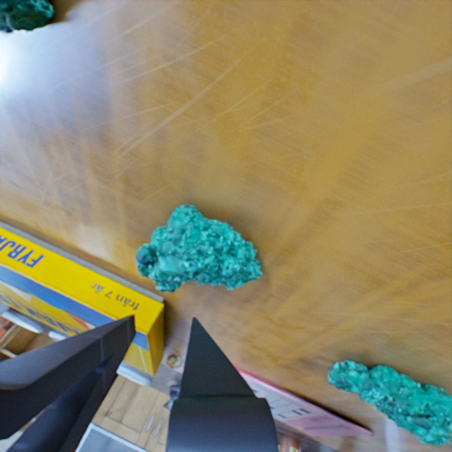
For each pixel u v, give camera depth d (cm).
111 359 10.0
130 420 181.6
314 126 10.4
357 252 14.4
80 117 14.6
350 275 15.9
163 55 10.5
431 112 8.8
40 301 34.7
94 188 19.1
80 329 39.3
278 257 17.2
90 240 25.8
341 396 32.2
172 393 74.9
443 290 14.1
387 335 19.1
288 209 14.0
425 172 10.2
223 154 13.0
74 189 20.2
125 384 192.4
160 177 15.8
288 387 37.5
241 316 25.8
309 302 19.7
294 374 32.6
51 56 12.4
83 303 27.1
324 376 29.4
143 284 29.0
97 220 22.4
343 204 12.5
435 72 8.0
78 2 10.3
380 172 10.8
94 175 18.0
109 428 175.8
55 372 7.2
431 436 20.0
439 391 21.4
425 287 14.4
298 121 10.5
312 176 12.1
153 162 15.1
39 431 8.0
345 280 16.4
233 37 9.2
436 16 7.2
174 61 10.6
